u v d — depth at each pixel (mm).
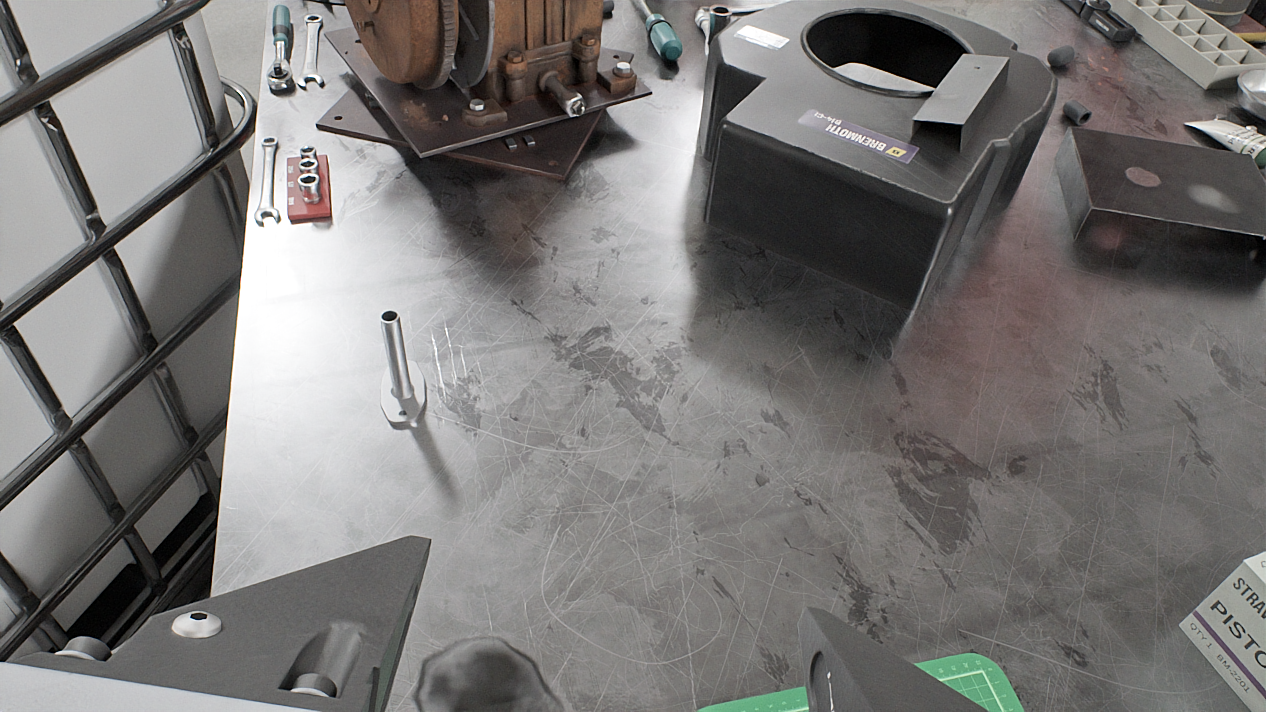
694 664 646
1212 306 963
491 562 692
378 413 785
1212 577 726
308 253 924
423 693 618
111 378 1271
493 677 628
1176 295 971
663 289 922
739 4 1389
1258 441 832
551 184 1034
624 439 784
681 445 783
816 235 932
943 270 974
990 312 932
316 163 978
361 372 817
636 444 781
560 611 667
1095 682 657
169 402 1378
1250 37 1400
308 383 803
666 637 659
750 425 804
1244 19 1476
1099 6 1413
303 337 842
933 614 687
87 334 1206
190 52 1192
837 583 699
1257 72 1269
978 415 831
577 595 677
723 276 943
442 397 803
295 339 839
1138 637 685
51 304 1137
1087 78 1299
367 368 821
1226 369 896
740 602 683
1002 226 1037
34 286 1074
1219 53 1320
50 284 1086
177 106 1231
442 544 700
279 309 865
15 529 1194
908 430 813
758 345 875
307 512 711
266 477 732
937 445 803
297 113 1100
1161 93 1283
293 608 133
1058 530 748
